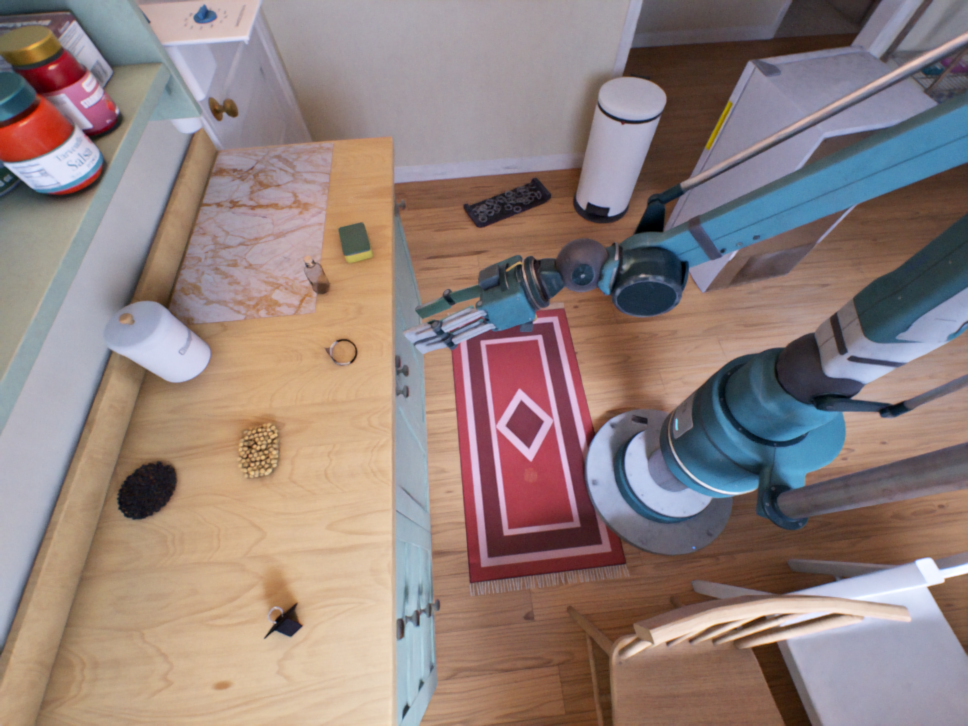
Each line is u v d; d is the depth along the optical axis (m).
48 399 0.673
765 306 2.002
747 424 0.878
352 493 0.722
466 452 1.672
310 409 0.799
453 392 1.805
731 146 1.651
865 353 0.628
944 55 0.391
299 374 0.835
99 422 0.725
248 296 0.930
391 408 0.800
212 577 0.662
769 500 0.824
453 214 2.328
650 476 1.460
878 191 0.463
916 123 0.402
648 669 0.969
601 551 1.492
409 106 2.087
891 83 0.418
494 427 1.721
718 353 1.881
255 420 0.789
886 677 0.955
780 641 1.037
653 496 1.428
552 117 2.220
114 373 0.767
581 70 2.022
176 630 0.628
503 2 1.744
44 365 0.672
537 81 2.046
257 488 0.728
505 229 2.268
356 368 0.840
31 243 0.453
